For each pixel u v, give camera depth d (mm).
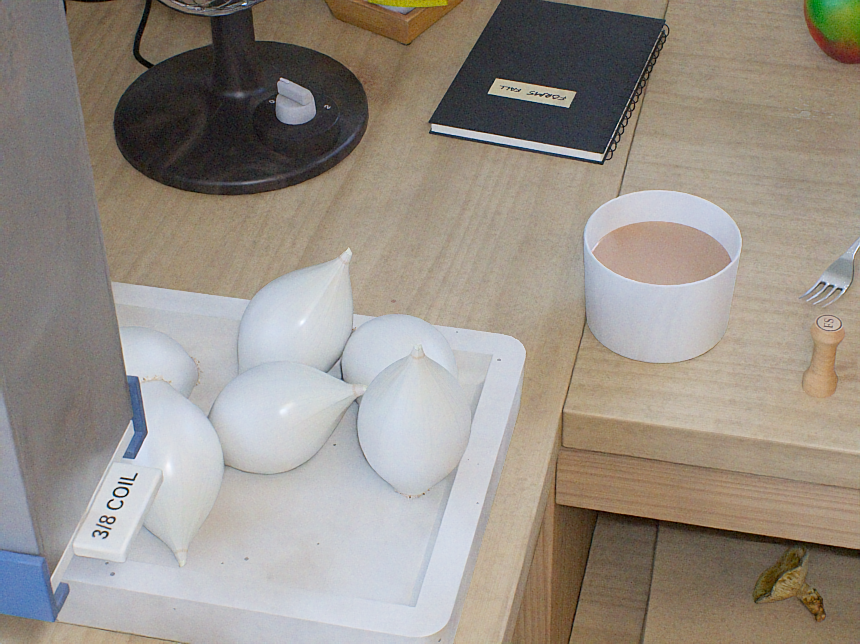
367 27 1661
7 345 709
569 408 1294
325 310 1217
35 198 717
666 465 1320
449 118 1540
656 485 1335
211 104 1521
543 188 1486
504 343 1271
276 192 1489
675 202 1359
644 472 1329
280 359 1220
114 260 1428
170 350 1216
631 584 1672
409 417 1128
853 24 1562
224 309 1304
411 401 1126
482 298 1385
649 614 1599
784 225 1443
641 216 1367
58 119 728
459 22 1676
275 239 1443
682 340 1311
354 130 1526
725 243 1343
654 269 1329
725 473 1312
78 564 1127
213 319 1301
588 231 1330
